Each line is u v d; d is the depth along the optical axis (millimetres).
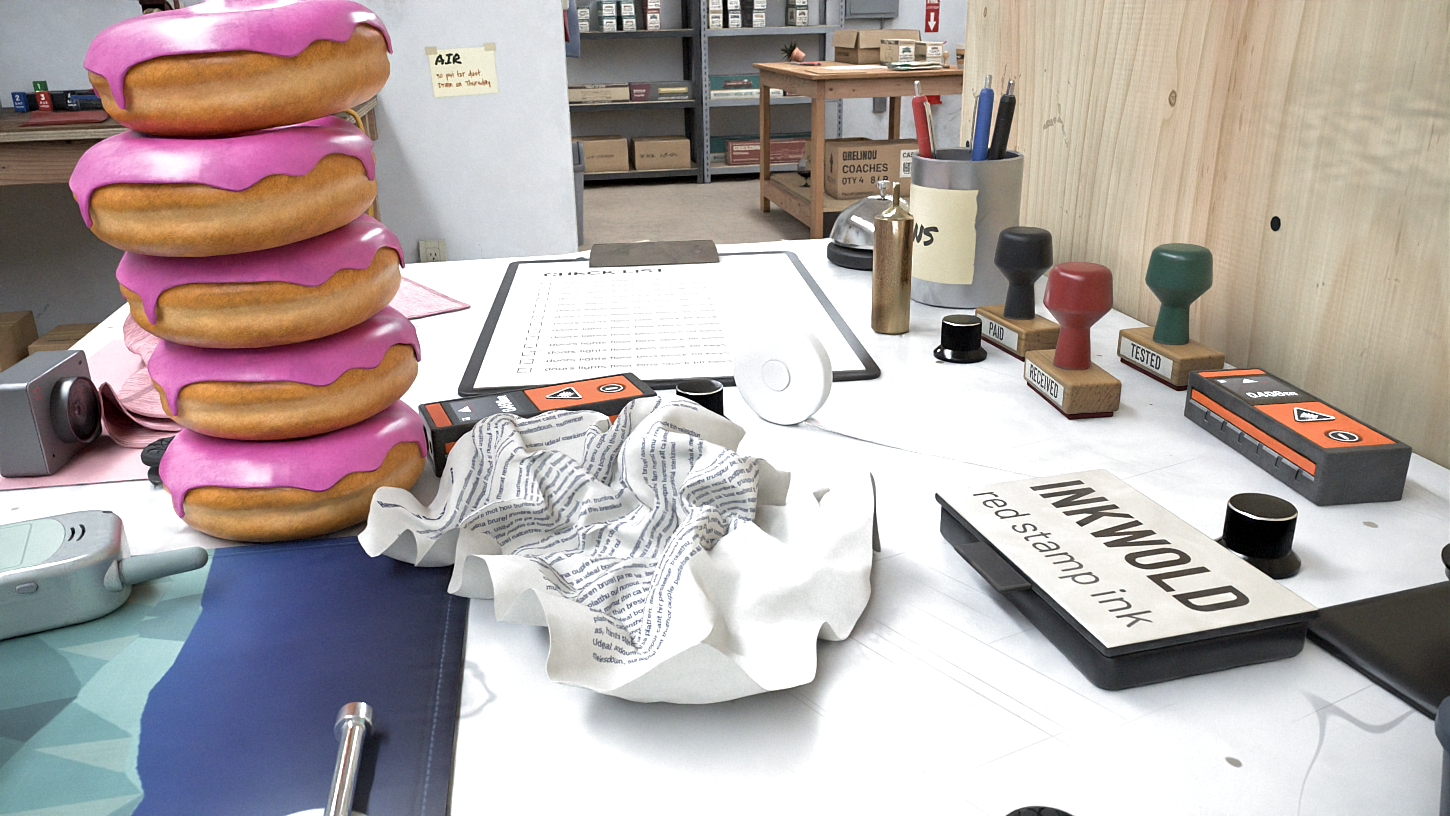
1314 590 370
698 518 363
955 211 694
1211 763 288
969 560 362
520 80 2930
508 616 331
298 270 380
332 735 303
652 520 396
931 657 337
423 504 449
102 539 369
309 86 362
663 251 842
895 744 298
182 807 277
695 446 396
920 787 281
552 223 3075
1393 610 346
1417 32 461
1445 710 249
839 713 311
